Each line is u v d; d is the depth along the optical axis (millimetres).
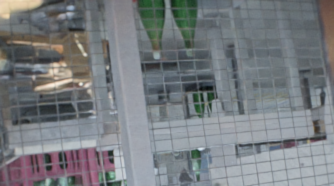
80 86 3131
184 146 1827
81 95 3336
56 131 3676
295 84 2039
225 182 3807
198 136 1768
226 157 3750
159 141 1793
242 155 13276
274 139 1882
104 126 2021
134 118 1655
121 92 1654
